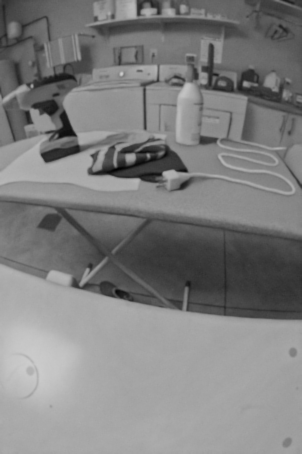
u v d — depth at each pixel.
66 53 1.381
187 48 1.445
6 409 0.130
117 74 1.615
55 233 1.485
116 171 0.388
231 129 1.320
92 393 0.162
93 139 0.538
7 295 0.238
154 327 0.218
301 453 0.084
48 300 0.238
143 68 1.547
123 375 0.178
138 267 1.274
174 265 1.280
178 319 0.224
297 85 1.383
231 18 1.089
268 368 0.171
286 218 0.299
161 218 0.328
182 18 1.091
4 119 1.806
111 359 0.190
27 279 0.258
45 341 0.199
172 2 1.078
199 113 0.425
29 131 2.046
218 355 0.190
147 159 0.393
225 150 0.478
